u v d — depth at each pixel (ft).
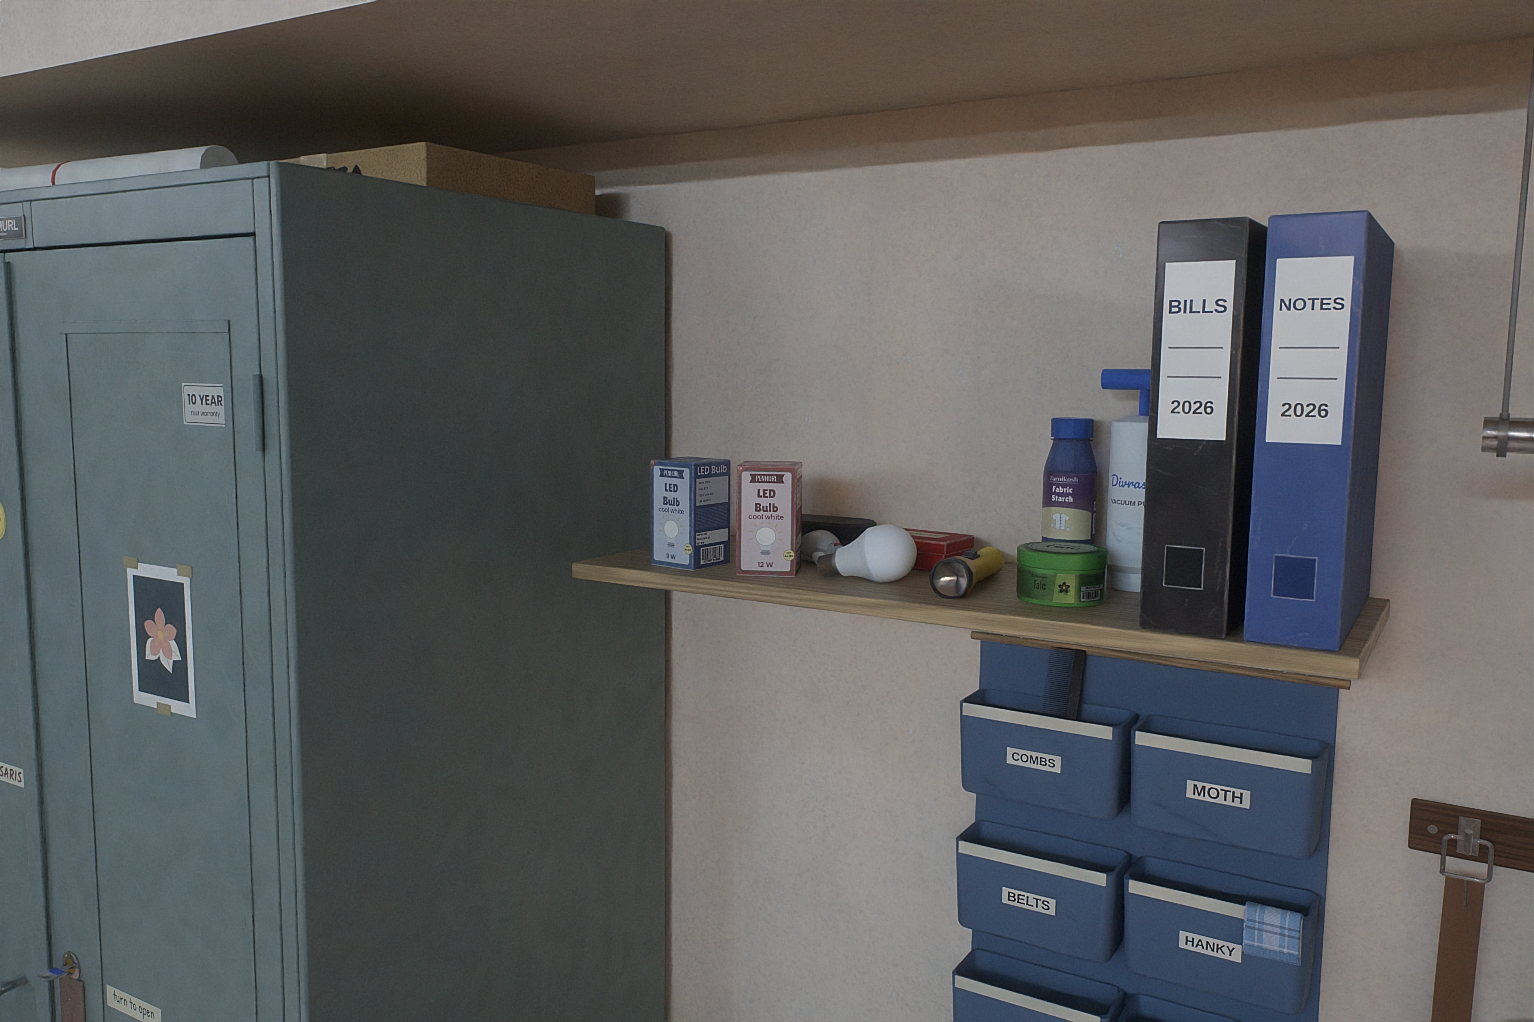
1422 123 3.759
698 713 5.423
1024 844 4.623
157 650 4.084
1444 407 3.800
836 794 5.089
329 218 3.710
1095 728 4.186
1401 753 3.958
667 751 5.536
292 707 3.744
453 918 4.376
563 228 4.619
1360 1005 4.099
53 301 4.206
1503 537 3.752
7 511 4.455
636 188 5.323
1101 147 4.267
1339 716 4.044
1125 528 3.974
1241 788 3.961
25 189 4.227
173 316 3.865
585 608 4.891
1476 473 3.773
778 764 5.226
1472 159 3.700
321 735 3.819
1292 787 3.878
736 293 5.107
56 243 4.162
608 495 4.967
